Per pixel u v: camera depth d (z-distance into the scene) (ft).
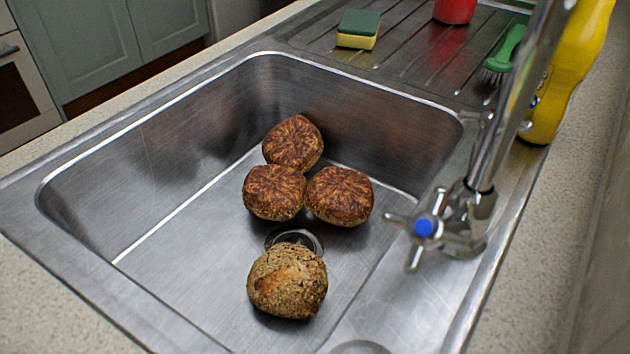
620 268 0.997
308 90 2.313
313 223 2.145
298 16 2.613
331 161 2.489
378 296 1.209
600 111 1.927
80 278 1.231
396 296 1.210
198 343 1.101
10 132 5.674
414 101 1.982
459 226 1.179
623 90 2.056
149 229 2.079
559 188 1.556
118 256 1.968
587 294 1.146
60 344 1.101
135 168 1.873
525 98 0.960
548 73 1.540
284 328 1.733
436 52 2.348
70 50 5.998
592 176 1.606
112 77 6.739
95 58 6.366
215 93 2.125
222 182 2.350
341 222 2.007
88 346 1.098
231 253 2.002
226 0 7.955
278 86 2.405
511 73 0.949
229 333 1.714
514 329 1.151
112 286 1.219
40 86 5.755
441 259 1.306
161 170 2.007
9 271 1.259
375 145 2.254
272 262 1.740
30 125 5.860
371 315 1.166
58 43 5.830
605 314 0.951
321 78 2.219
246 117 2.407
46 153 1.635
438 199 1.023
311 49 2.350
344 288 1.874
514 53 2.355
